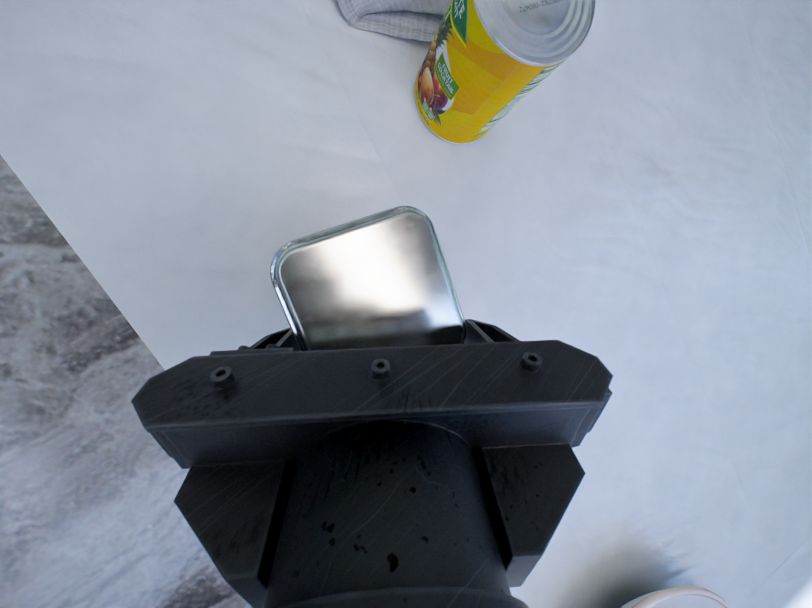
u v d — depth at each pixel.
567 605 0.327
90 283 0.210
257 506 0.080
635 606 0.293
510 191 0.281
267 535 0.075
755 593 0.399
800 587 0.421
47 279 0.205
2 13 0.191
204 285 0.226
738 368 0.367
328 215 0.244
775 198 0.364
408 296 0.136
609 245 0.311
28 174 0.198
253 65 0.225
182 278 0.222
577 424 0.088
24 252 0.201
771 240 0.367
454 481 0.074
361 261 0.130
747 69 0.340
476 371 0.075
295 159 0.235
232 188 0.226
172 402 0.069
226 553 0.072
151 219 0.215
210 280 0.226
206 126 0.220
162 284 0.219
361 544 0.060
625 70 0.302
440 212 0.266
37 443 0.209
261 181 0.231
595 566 0.333
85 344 0.212
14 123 0.195
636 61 0.305
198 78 0.217
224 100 0.221
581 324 0.309
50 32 0.196
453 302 0.142
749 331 0.368
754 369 0.374
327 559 0.059
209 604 0.242
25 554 0.211
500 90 0.191
